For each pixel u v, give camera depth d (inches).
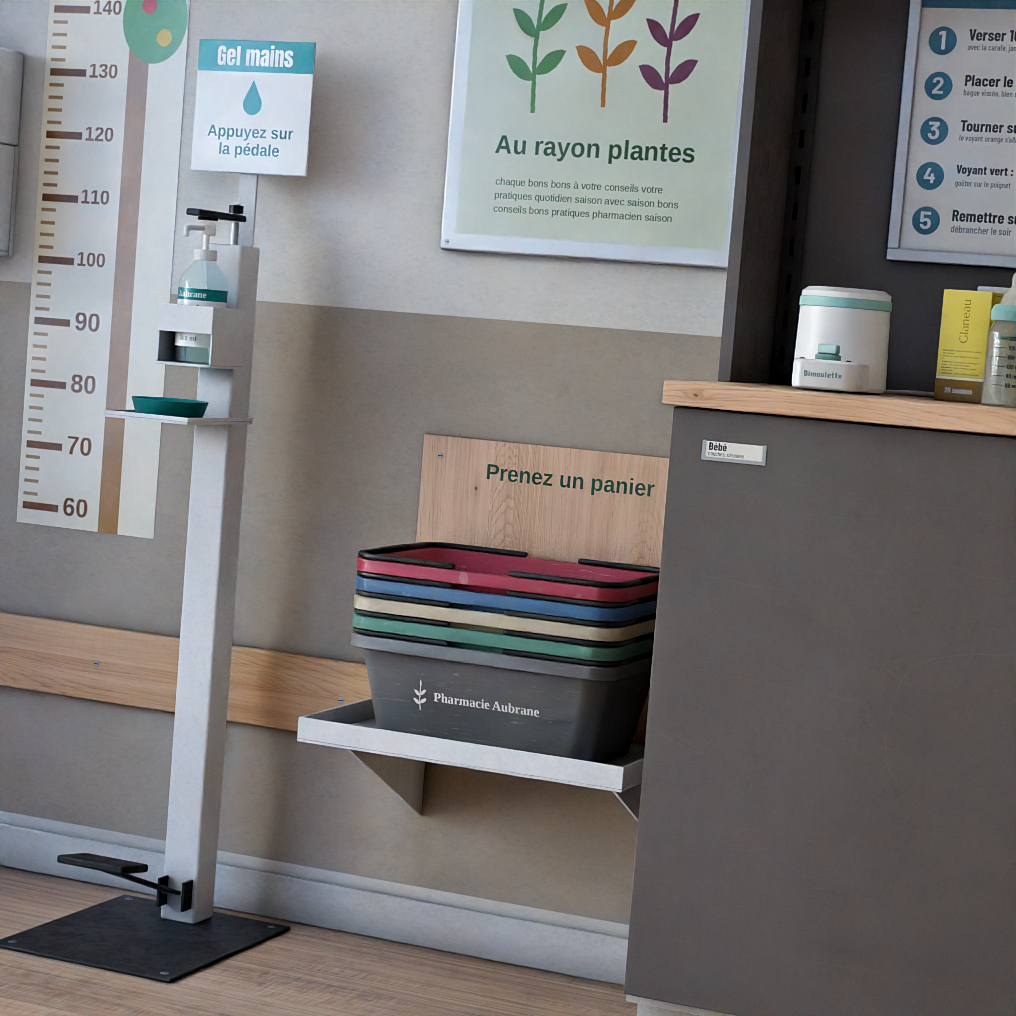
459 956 137.43
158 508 144.87
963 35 123.03
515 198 134.16
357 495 139.50
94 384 146.25
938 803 108.43
